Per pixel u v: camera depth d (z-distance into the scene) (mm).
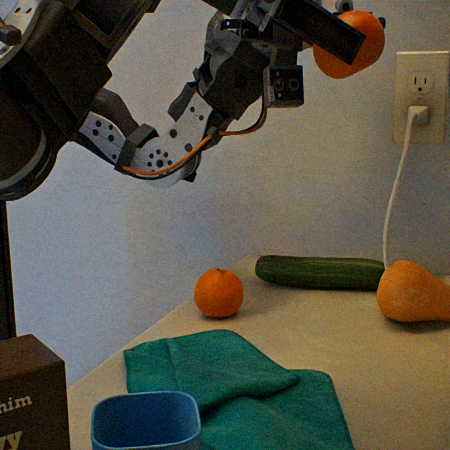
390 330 812
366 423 617
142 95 1145
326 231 1062
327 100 1022
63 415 406
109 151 908
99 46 552
